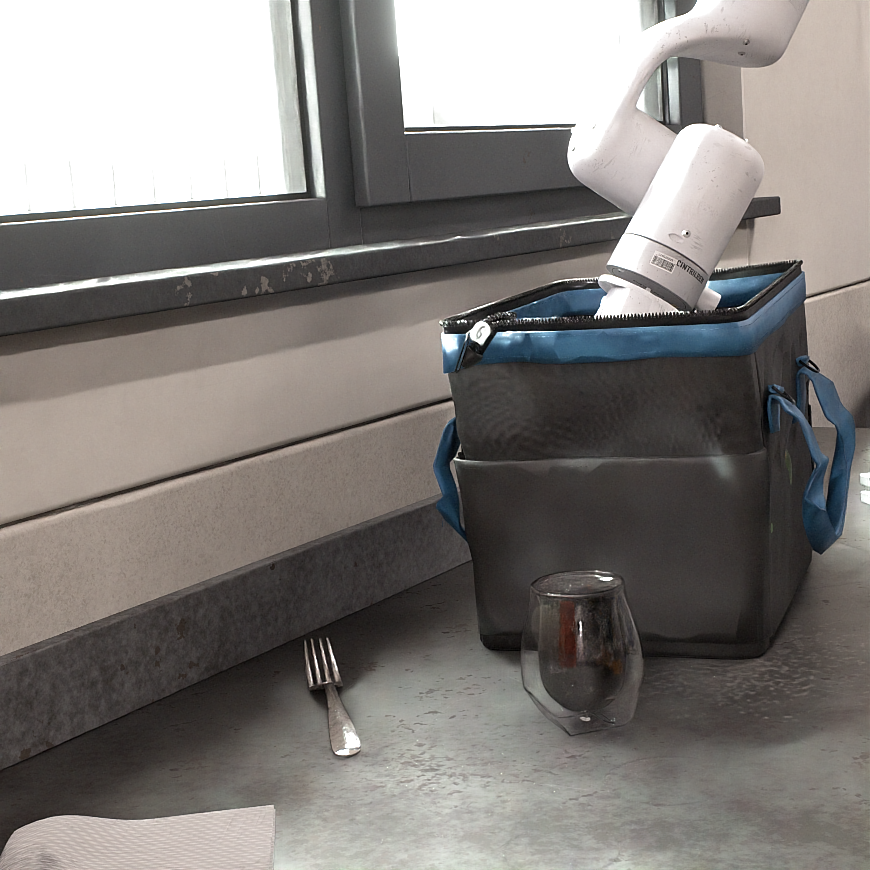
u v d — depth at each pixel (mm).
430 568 1416
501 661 1162
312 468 1311
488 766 957
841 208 2354
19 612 1052
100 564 1113
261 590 1221
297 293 1287
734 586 1110
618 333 1088
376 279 1378
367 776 956
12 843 869
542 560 1156
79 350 1090
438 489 1470
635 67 1237
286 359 1278
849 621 1197
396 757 984
